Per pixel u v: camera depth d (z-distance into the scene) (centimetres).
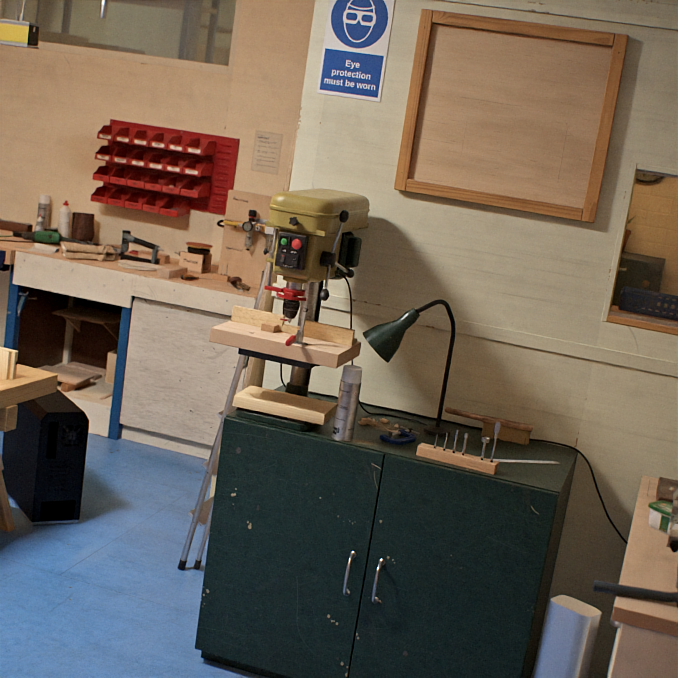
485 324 407.3
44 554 470.8
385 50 402.4
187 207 664.4
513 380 407.4
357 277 419.2
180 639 416.1
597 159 383.2
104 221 688.4
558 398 403.4
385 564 371.8
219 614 393.7
